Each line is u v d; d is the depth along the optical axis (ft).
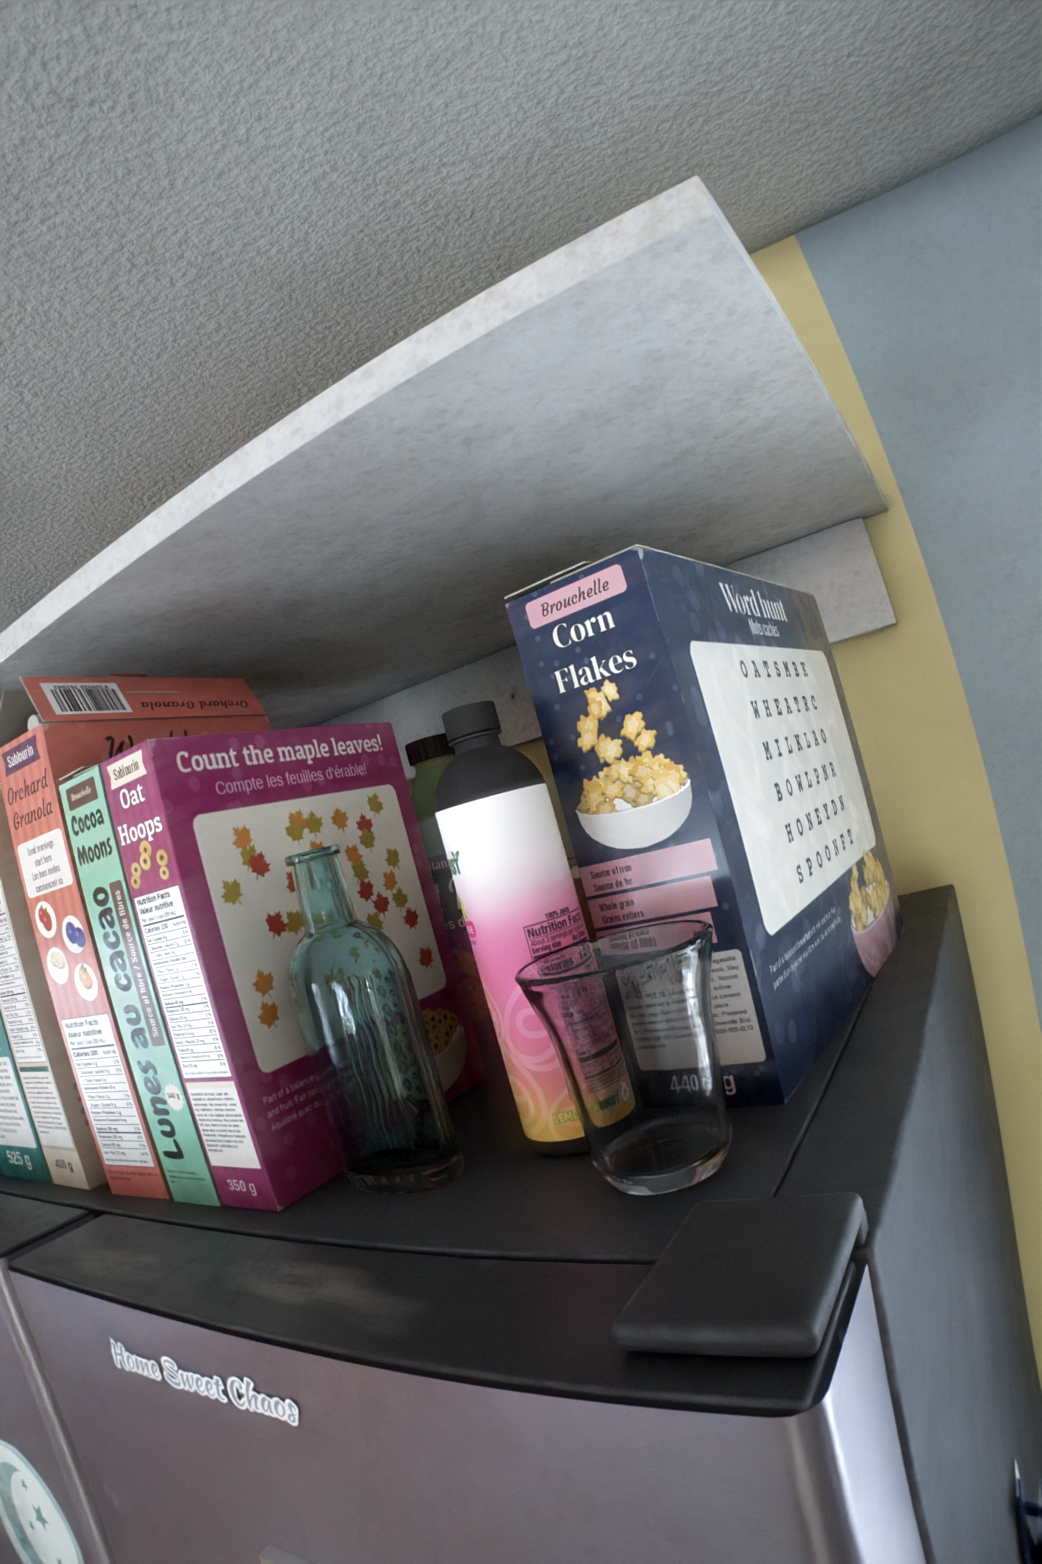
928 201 2.205
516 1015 1.257
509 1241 1.017
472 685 3.181
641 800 1.285
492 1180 1.232
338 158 1.739
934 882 2.467
